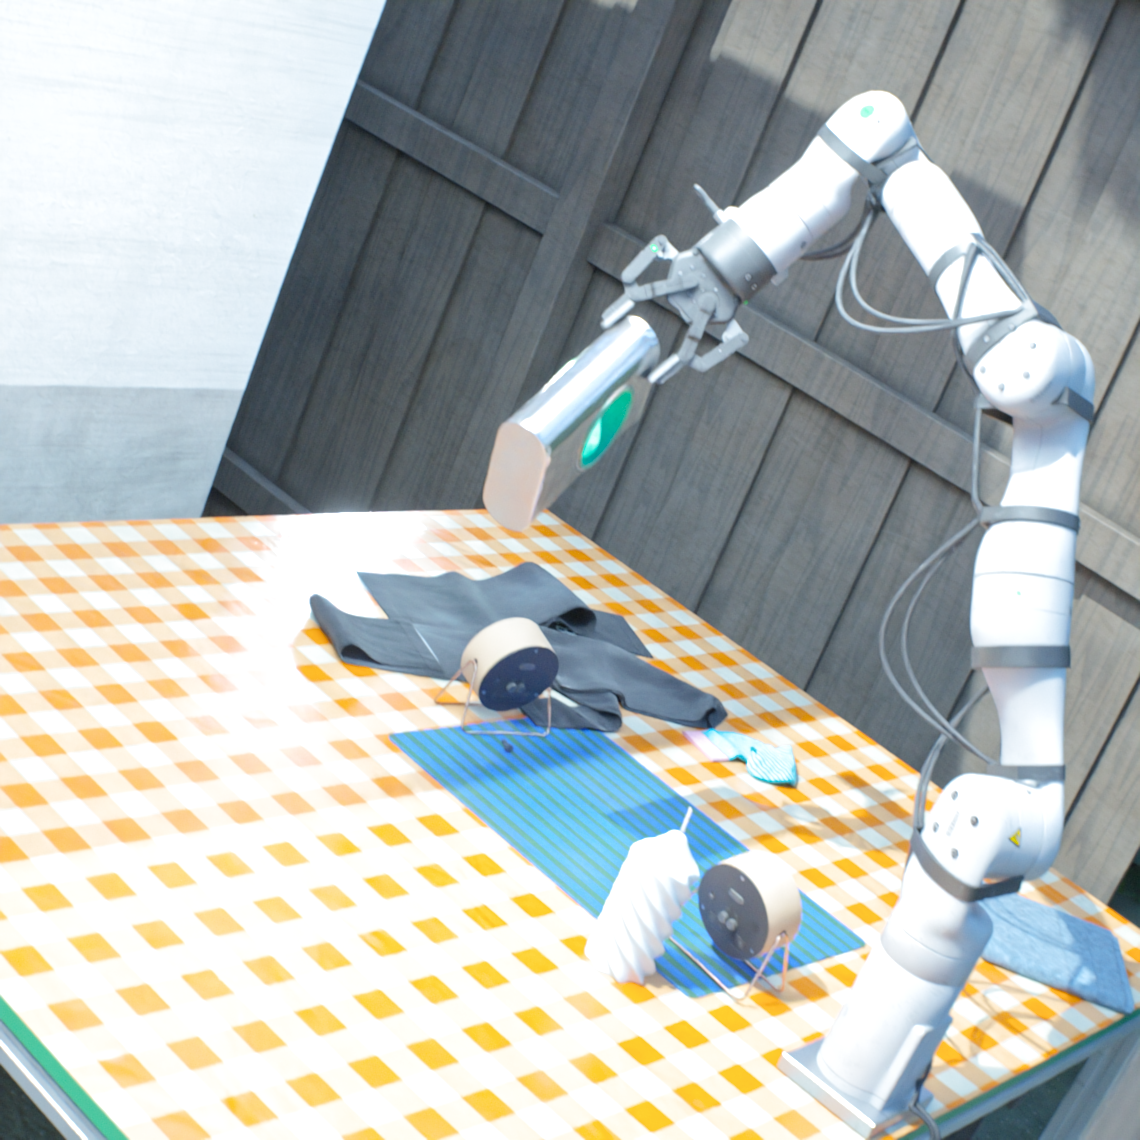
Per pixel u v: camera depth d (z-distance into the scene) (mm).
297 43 2525
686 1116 1817
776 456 3338
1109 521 2960
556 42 3579
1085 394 1911
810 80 3268
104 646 2197
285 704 2242
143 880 1827
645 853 1959
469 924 1978
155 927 1769
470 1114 1700
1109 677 2982
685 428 3444
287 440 4002
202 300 2635
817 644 3289
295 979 1782
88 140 2368
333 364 3936
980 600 1881
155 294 2570
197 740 2095
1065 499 1895
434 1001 1835
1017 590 1856
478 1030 1820
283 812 2034
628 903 1967
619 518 3535
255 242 2650
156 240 2525
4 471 2533
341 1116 1631
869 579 3241
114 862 1834
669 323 3441
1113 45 2945
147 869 1846
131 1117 1526
